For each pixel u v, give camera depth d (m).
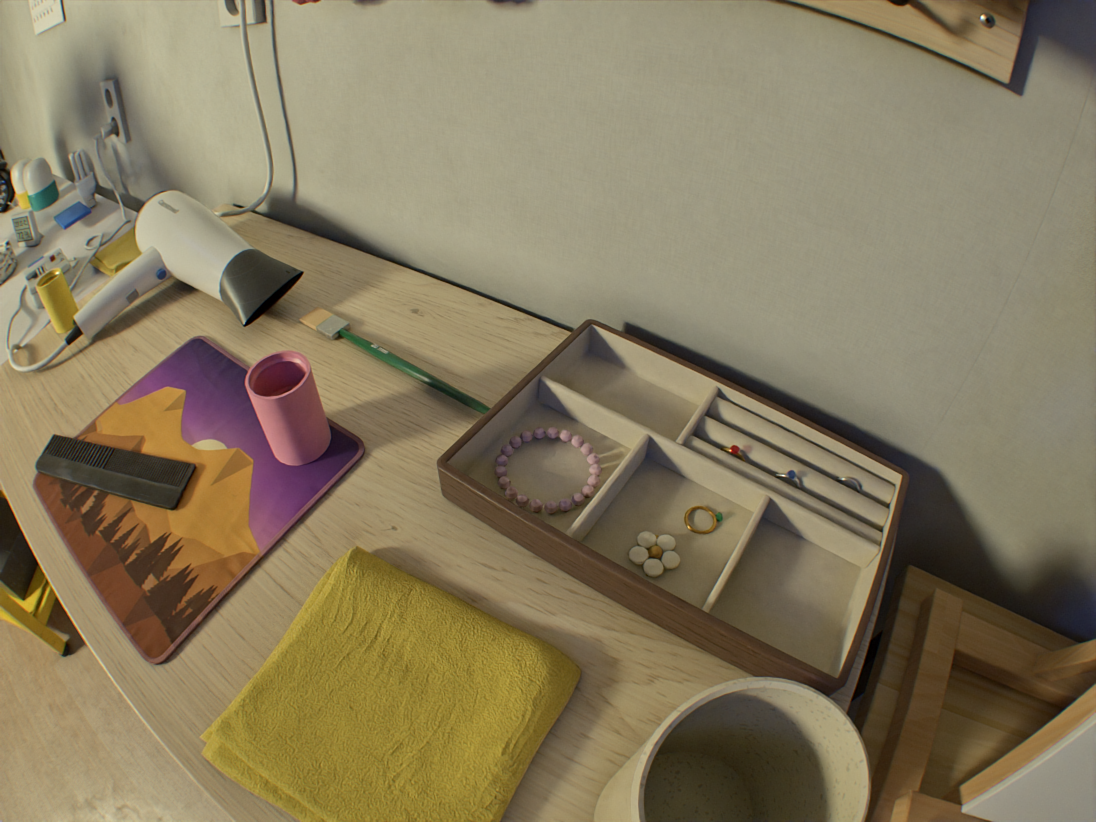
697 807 0.225
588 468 0.376
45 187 0.821
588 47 0.328
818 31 0.247
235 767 0.222
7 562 0.812
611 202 0.397
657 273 0.414
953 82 0.219
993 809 0.179
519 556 0.337
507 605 0.314
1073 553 0.317
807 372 0.391
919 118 0.245
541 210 0.433
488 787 0.230
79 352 0.451
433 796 0.225
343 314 0.489
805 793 0.178
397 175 0.488
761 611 0.305
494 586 0.322
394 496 0.362
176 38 0.524
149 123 0.676
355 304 0.499
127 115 0.703
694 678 0.284
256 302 0.454
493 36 0.355
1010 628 0.340
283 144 0.543
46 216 0.813
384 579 0.308
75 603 0.278
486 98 0.393
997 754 0.268
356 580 0.302
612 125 0.358
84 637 0.264
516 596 0.318
